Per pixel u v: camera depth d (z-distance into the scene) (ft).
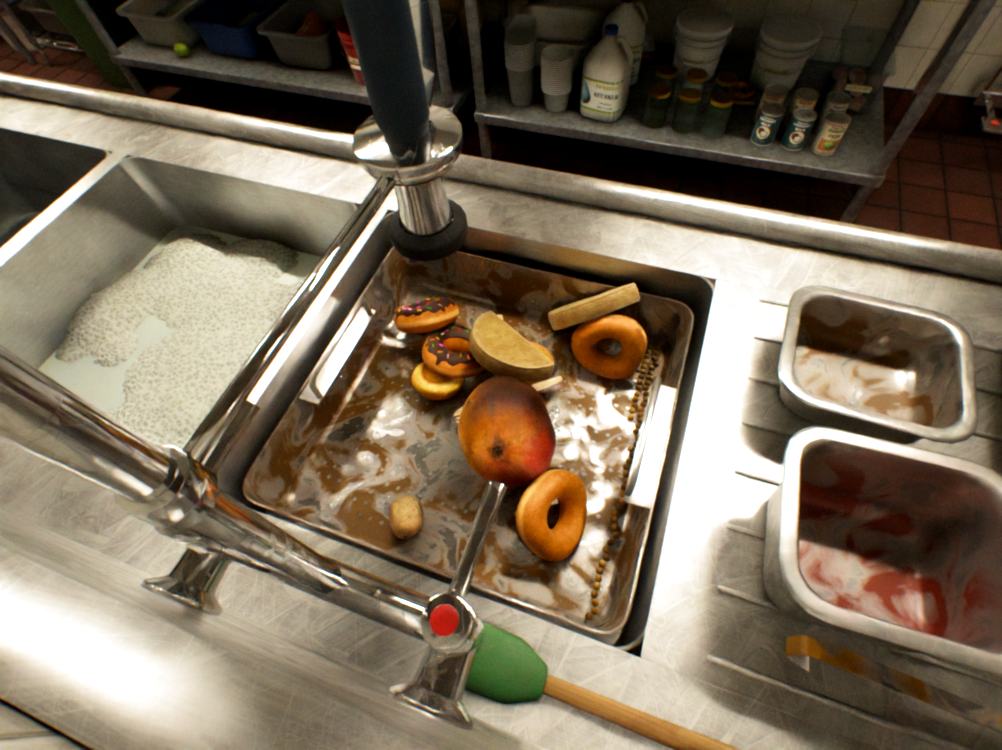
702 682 1.447
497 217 2.486
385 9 0.817
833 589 1.535
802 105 5.818
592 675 1.470
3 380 0.457
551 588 1.982
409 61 0.898
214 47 7.641
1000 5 5.893
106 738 0.672
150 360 2.673
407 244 1.198
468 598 1.596
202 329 2.798
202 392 2.584
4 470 1.919
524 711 1.435
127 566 1.635
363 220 0.959
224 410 0.754
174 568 1.255
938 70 4.662
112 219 2.948
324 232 2.899
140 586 1.200
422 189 1.101
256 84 7.431
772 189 6.706
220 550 1.287
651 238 2.355
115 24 8.204
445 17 6.976
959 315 2.041
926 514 1.532
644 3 7.063
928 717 1.377
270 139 2.852
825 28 6.610
